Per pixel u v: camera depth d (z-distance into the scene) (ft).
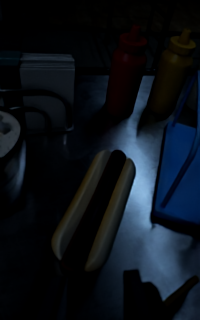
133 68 1.196
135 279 0.317
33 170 1.053
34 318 0.266
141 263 0.854
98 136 1.282
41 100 1.112
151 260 0.868
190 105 1.605
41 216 0.911
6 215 0.890
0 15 8.143
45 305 0.268
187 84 1.883
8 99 1.056
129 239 0.909
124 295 0.329
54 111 1.178
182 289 0.696
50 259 0.810
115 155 1.020
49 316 0.250
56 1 10.942
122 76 1.227
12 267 0.773
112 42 8.761
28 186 0.992
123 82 1.248
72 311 0.719
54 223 0.901
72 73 1.061
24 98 1.078
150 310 0.256
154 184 1.118
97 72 2.089
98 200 0.880
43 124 1.215
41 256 0.811
